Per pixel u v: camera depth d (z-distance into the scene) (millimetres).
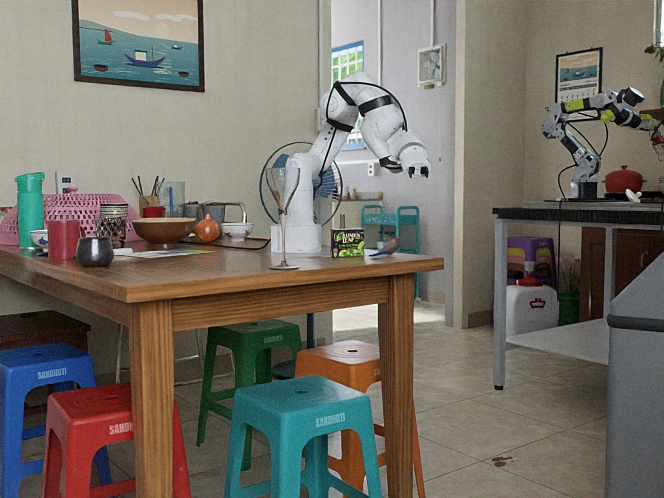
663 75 4044
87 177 3027
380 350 1844
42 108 2896
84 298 1719
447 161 4585
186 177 3310
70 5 2936
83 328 2447
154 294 1320
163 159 3234
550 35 4631
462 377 3407
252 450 2469
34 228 2114
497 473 2259
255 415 1573
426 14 5522
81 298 1738
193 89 3283
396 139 1856
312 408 1518
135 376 1410
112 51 3048
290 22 3607
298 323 3765
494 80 4604
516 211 2998
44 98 2898
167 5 3187
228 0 3383
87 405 1544
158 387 1402
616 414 1652
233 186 3467
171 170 3261
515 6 4684
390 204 5986
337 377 1920
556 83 4599
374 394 3133
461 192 4503
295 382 1716
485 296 4693
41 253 1900
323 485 1851
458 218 4536
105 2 3015
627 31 4203
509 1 4644
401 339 1806
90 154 3028
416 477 2047
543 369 3549
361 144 6281
